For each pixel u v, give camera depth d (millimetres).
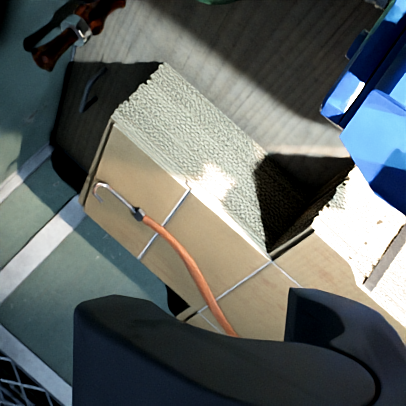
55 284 1235
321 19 663
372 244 773
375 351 207
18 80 906
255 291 930
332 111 436
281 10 687
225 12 742
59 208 1279
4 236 1235
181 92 876
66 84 1104
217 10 748
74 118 1175
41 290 1225
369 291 751
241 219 846
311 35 686
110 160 922
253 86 803
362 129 423
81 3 890
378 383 190
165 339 206
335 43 673
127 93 1000
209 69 833
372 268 762
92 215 1121
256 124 854
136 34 878
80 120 1166
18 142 1120
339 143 779
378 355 204
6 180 1233
